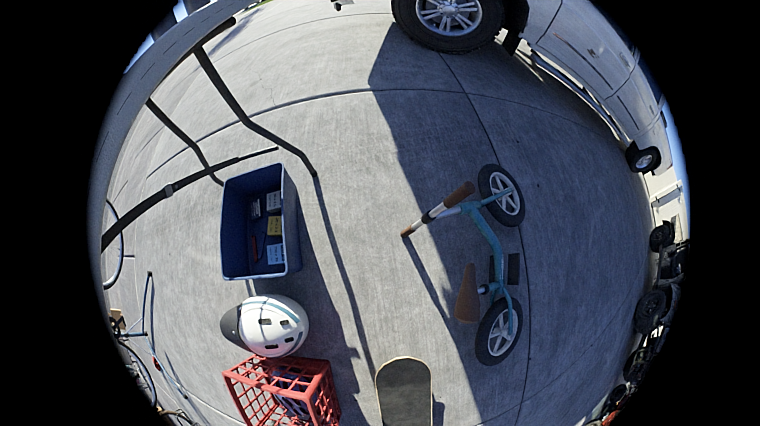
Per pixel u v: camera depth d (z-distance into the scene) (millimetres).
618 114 663
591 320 616
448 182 782
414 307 650
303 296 638
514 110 963
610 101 630
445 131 855
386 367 490
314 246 689
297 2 2040
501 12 552
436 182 779
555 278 692
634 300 613
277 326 427
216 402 374
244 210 679
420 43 1046
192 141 339
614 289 667
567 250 732
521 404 502
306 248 685
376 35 1149
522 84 1094
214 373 459
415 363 497
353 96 894
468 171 803
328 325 616
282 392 308
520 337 617
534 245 731
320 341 596
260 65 1027
